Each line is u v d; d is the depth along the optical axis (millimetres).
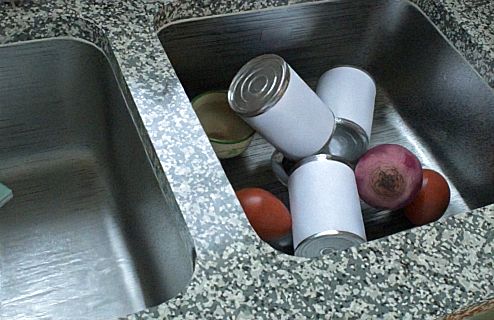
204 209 529
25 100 732
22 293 691
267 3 766
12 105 730
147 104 598
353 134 781
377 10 854
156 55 644
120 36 654
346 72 828
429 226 554
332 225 664
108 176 798
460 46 769
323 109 743
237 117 818
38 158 800
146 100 601
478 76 751
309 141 737
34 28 662
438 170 840
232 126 822
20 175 788
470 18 773
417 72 856
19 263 714
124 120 674
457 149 814
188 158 562
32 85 720
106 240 748
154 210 630
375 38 888
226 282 488
